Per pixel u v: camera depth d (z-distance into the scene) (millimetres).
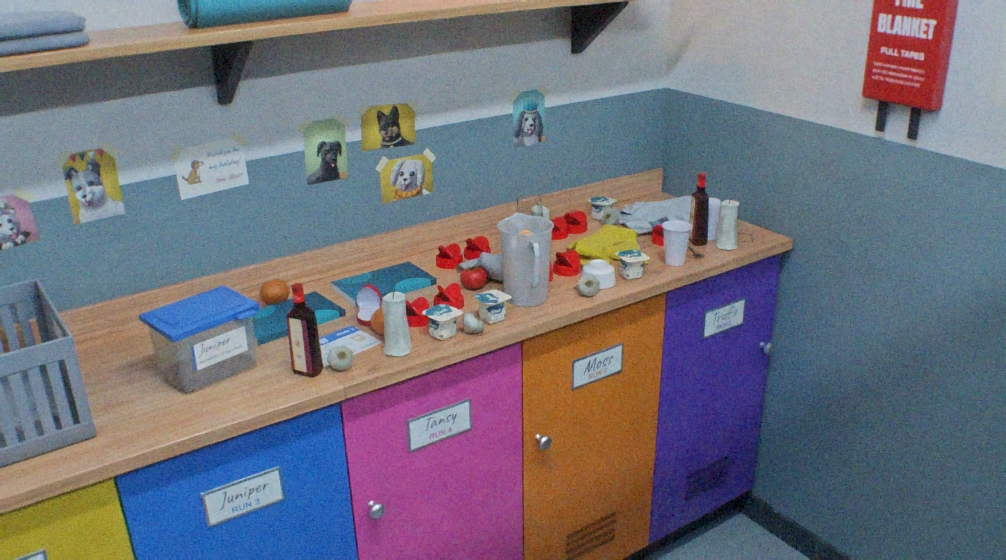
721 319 2210
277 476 1610
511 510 2007
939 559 2097
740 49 2232
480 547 1990
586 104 2345
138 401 1556
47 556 1405
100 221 1733
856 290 2120
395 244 2130
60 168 1656
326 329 1808
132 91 1685
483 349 1756
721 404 2340
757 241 2217
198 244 1867
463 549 1961
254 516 1614
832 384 2252
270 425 1569
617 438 2137
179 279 1868
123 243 1774
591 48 2291
